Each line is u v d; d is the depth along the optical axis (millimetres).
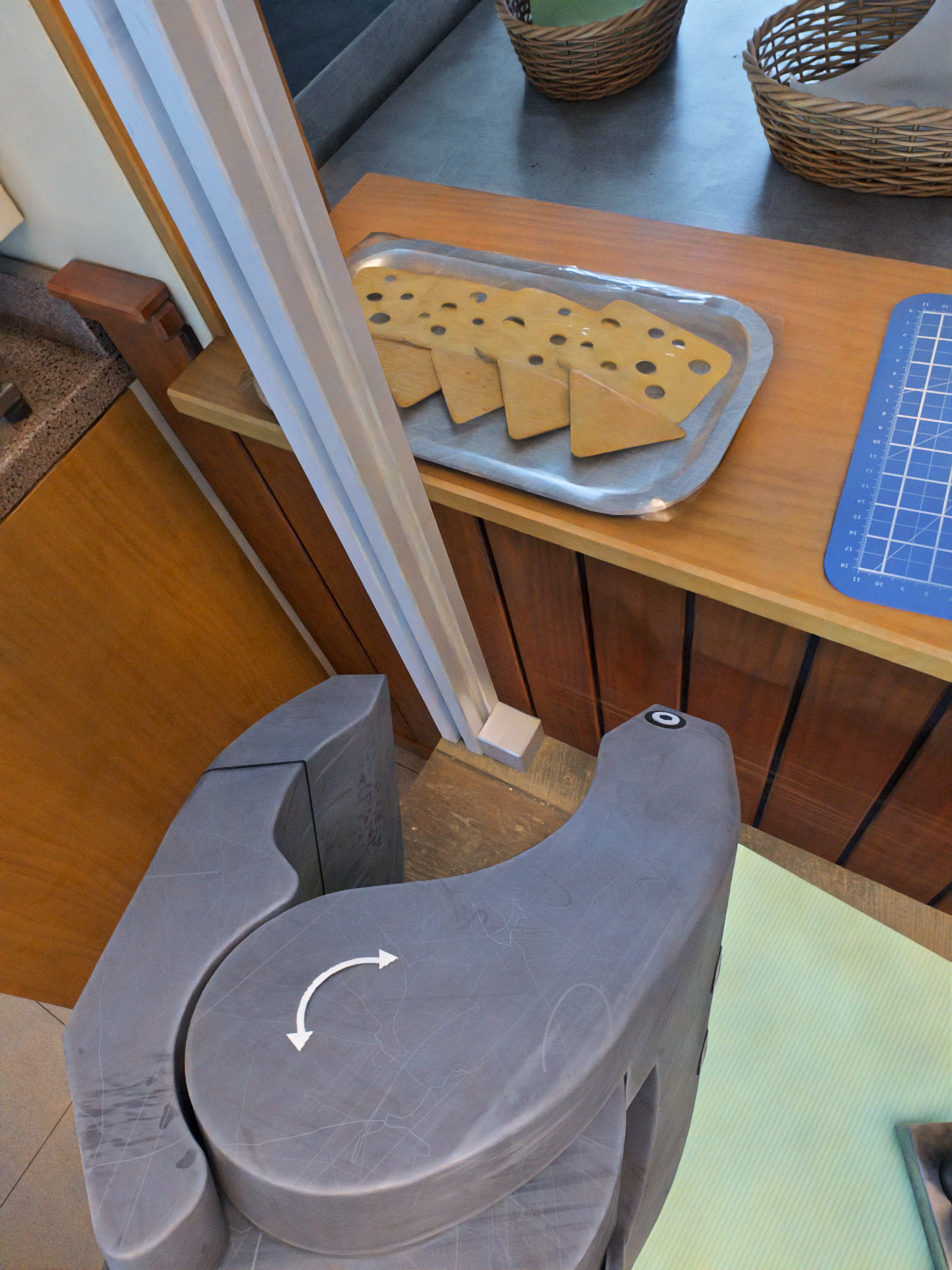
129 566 955
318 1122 91
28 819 964
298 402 384
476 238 740
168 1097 94
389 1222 88
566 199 823
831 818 847
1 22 554
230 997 105
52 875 1028
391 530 445
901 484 526
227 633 1142
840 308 614
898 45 768
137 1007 104
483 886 120
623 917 114
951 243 693
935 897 892
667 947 111
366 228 780
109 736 1025
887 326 597
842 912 578
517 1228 93
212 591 1087
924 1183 472
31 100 604
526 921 114
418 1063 97
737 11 935
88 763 1011
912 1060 528
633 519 555
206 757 1202
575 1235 92
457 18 1058
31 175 683
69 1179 1304
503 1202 95
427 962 109
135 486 921
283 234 320
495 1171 91
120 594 959
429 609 516
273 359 361
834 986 557
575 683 905
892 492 525
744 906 592
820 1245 491
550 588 758
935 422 545
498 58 984
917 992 546
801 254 651
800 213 747
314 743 156
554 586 751
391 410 406
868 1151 509
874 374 577
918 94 775
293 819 146
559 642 841
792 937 576
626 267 682
